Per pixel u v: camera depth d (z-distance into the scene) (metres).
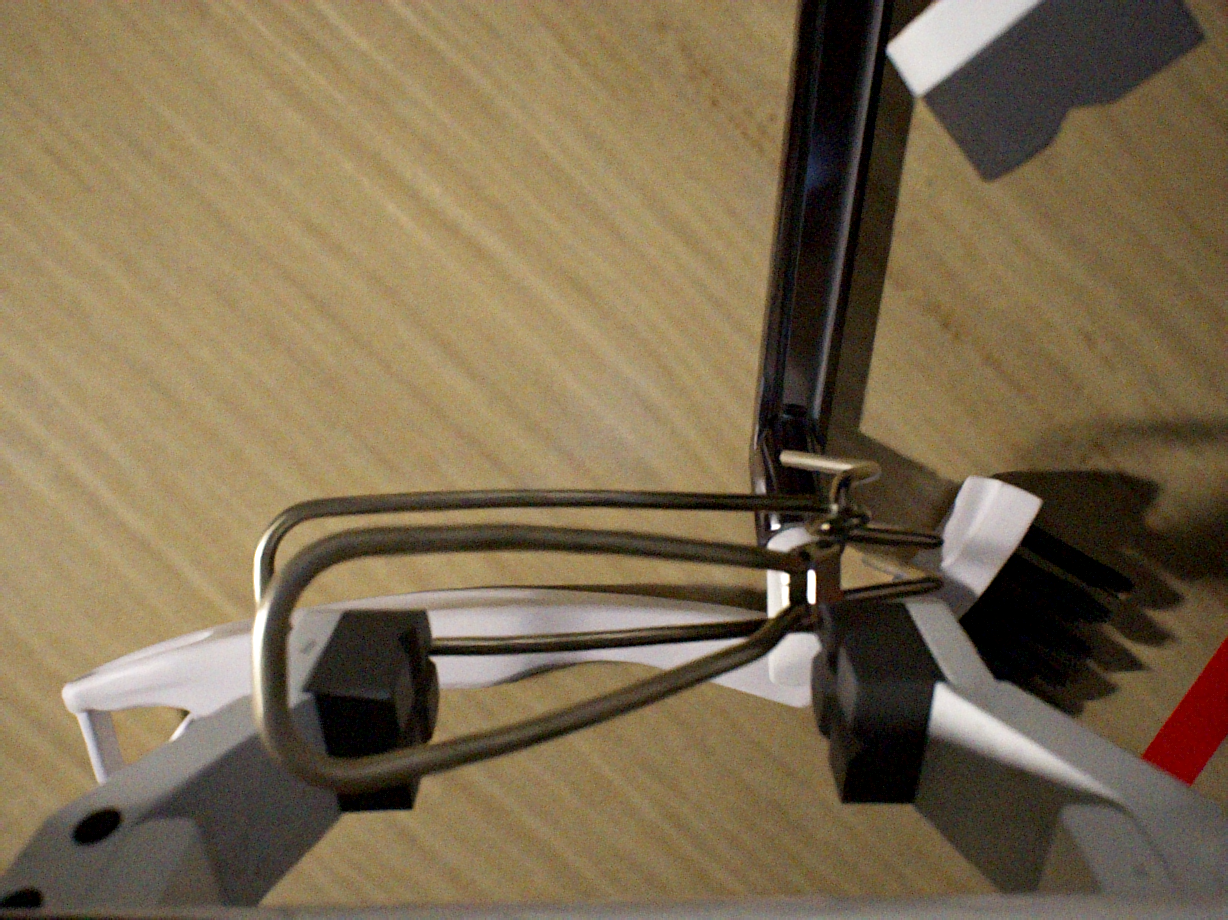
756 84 0.188
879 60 0.185
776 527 0.168
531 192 0.184
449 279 0.182
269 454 0.180
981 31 0.063
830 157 0.186
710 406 0.189
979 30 0.063
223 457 0.179
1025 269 0.195
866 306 0.191
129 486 0.177
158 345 0.177
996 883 0.084
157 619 0.178
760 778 0.192
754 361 0.189
